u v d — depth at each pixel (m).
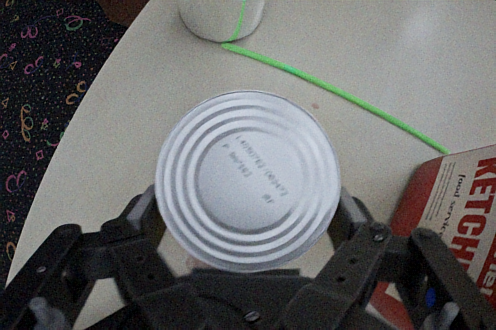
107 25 1.274
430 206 0.180
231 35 0.223
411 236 0.100
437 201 0.174
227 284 0.083
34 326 0.066
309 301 0.064
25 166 1.217
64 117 1.238
